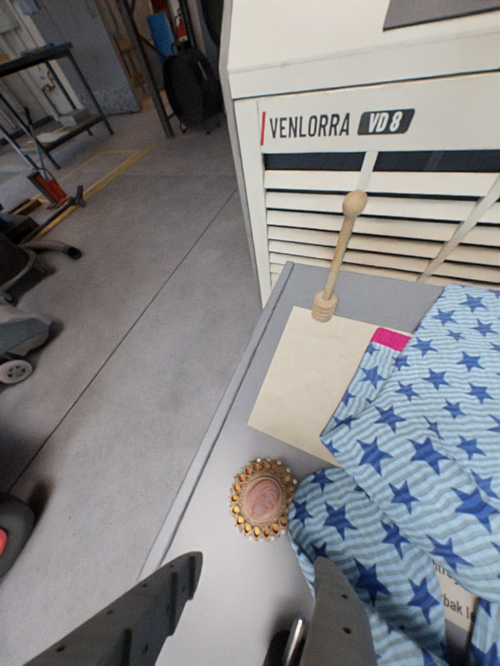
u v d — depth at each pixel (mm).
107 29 2834
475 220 241
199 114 2413
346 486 127
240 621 111
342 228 117
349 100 200
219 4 2036
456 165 225
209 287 1174
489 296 173
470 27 150
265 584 116
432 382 146
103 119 2942
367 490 116
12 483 802
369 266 356
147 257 1408
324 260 380
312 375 170
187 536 131
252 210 338
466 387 141
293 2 181
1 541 634
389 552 109
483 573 86
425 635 96
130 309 1182
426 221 279
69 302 1295
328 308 172
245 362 186
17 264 1311
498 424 125
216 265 1260
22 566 668
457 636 98
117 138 2949
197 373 917
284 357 182
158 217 1656
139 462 771
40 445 861
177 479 725
